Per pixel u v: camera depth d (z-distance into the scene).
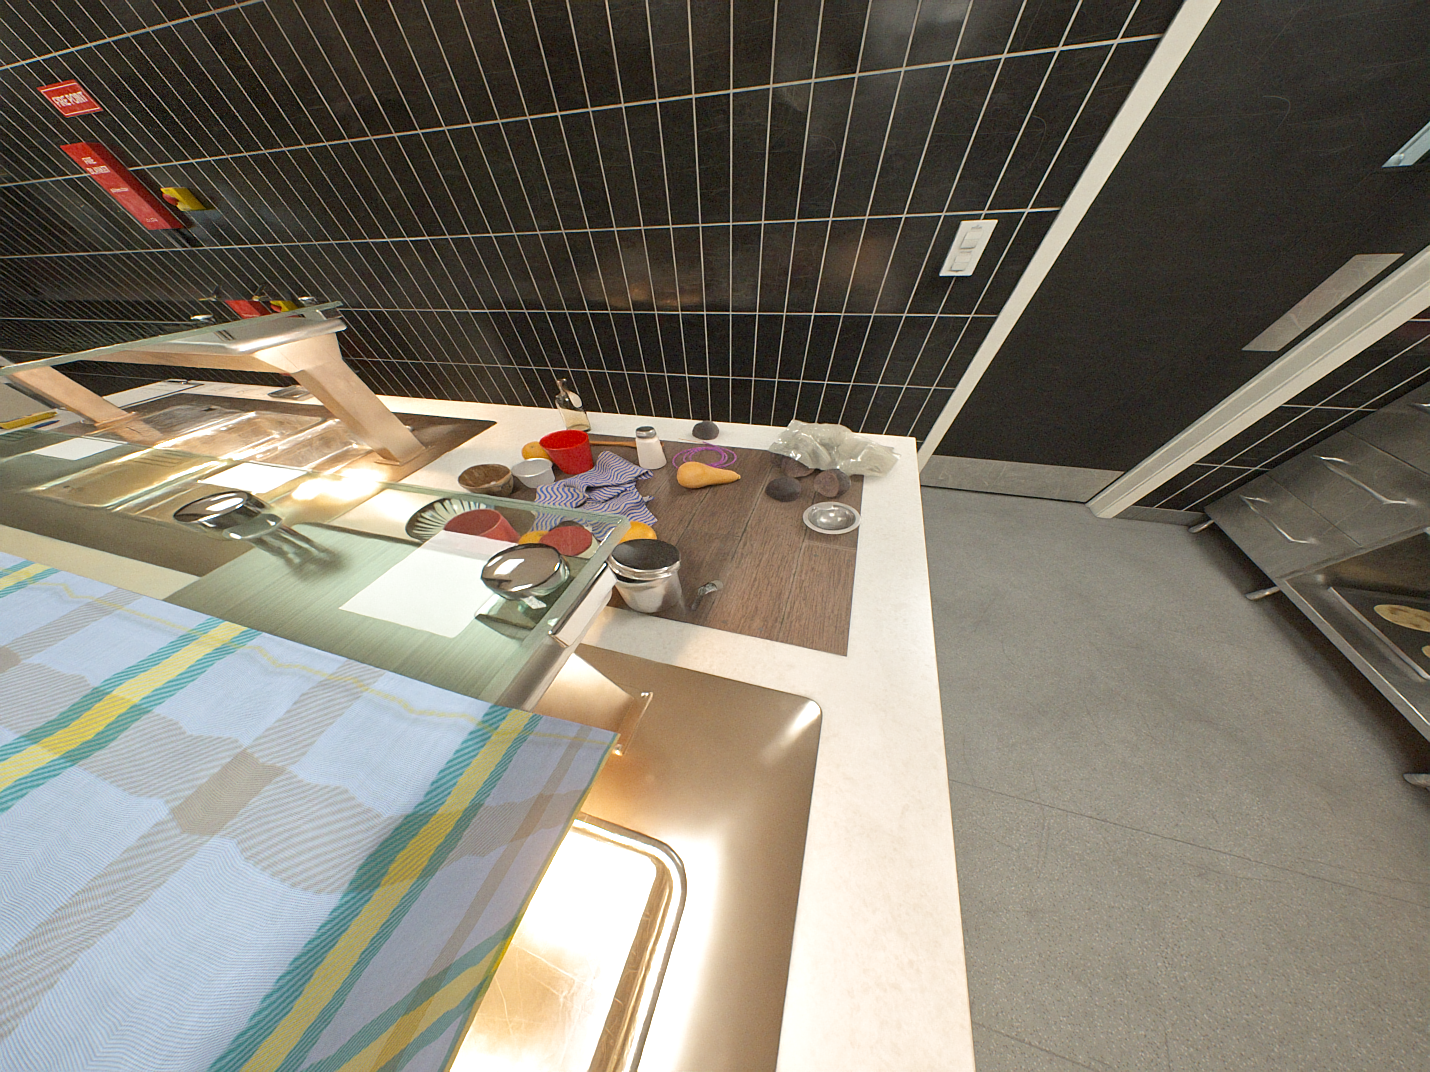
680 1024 0.254
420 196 1.361
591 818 0.340
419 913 0.094
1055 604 1.430
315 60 1.119
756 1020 0.253
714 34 0.897
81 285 2.244
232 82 1.216
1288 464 1.356
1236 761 1.024
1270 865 0.868
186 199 1.563
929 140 0.951
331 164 1.346
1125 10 0.747
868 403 1.602
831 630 0.479
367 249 1.587
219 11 1.082
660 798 0.351
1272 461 1.390
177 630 0.123
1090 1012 0.727
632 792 0.355
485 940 0.130
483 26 0.979
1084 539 1.681
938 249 1.124
